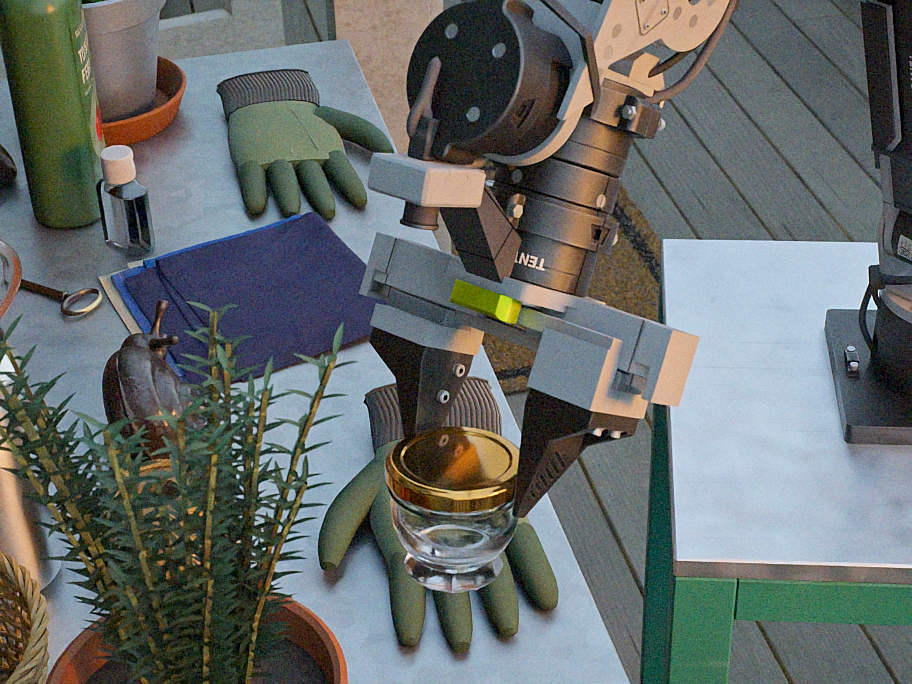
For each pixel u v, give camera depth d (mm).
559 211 753
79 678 783
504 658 949
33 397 704
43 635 860
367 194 1380
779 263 1336
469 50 713
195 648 707
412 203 720
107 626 748
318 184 1364
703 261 1342
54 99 1280
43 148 1302
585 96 723
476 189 721
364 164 1422
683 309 1287
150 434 1049
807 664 2116
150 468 988
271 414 1140
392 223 1341
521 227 756
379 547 1028
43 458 701
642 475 2427
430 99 717
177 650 690
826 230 2964
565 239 756
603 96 750
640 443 2488
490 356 2666
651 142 3244
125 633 685
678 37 754
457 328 814
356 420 1132
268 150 1398
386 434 1080
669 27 746
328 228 1303
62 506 715
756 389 1201
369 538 1035
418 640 962
